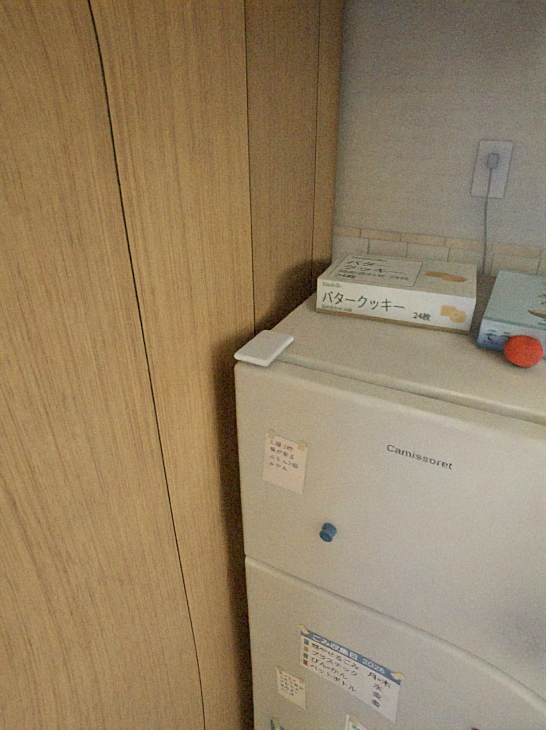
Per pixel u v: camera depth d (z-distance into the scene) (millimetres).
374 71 1061
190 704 1034
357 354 750
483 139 1022
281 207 945
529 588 651
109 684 726
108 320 565
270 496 821
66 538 571
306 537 825
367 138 1133
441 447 617
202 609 988
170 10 551
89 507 600
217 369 836
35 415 493
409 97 1052
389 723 959
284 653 1043
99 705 717
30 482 503
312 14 895
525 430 576
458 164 1067
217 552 1001
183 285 690
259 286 924
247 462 810
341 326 850
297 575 887
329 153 1130
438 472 637
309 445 725
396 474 671
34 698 592
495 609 697
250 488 837
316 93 989
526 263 1091
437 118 1045
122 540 679
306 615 934
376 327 846
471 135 1029
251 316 918
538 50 920
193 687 1029
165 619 846
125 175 542
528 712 755
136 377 635
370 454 677
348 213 1235
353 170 1181
